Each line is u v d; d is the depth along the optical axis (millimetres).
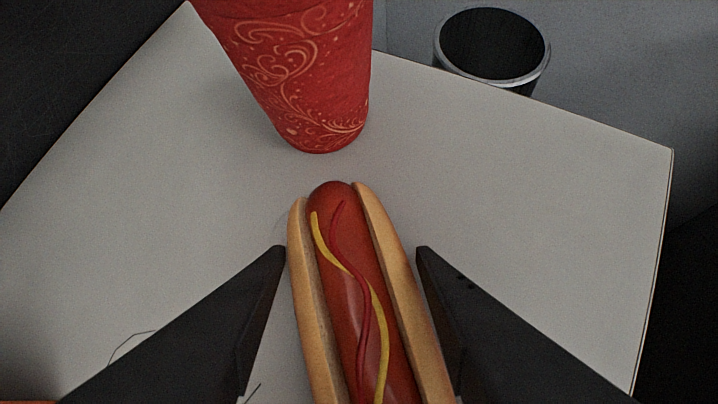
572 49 590
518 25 260
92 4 209
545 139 192
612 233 168
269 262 137
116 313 171
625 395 71
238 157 202
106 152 212
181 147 208
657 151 184
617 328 151
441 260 140
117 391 71
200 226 187
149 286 175
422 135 199
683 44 491
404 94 211
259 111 215
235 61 139
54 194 203
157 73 236
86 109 229
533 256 167
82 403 67
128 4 230
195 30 251
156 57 243
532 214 175
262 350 159
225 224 186
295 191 190
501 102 204
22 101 195
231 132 210
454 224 176
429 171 189
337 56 135
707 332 505
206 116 216
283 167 197
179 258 180
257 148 204
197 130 213
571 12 539
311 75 138
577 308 156
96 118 224
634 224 169
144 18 245
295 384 152
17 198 204
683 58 508
